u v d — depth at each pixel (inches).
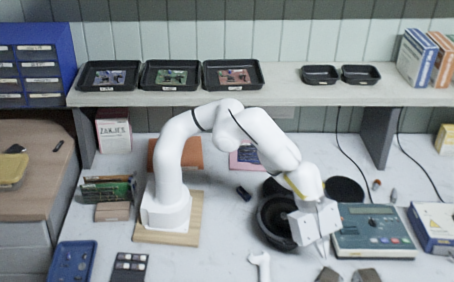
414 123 63.11
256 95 51.52
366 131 60.98
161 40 57.33
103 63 57.36
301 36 56.52
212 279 44.85
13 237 49.74
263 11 54.87
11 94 54.71
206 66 56.85
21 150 55.22
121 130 59.34
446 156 59.65
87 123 57.28
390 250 45.44
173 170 46.07
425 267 45.79
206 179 56.66
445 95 50.83
